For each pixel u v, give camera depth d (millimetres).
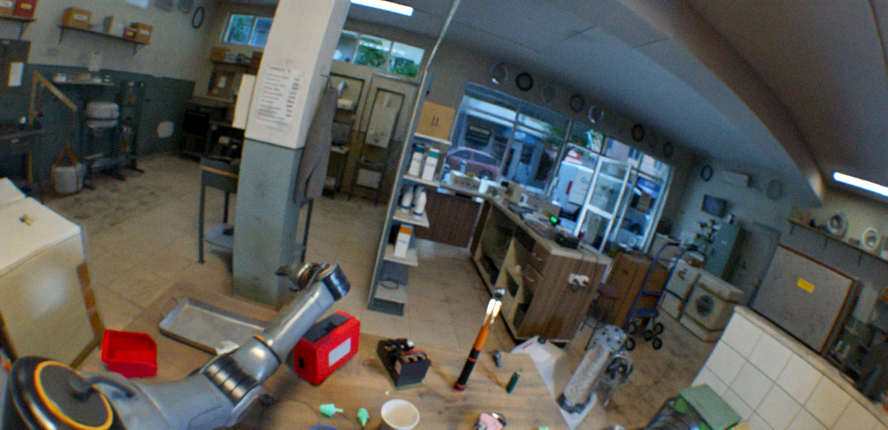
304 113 1715
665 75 3270
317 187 1907
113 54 2435
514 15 3386
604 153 6468
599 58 3749
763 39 1433
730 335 1228
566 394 1562
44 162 1632
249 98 1645
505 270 3140
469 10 3626
